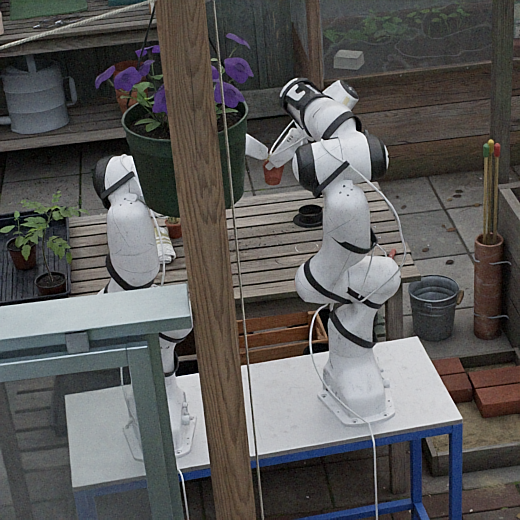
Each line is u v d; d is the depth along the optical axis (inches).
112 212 109.35
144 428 69.25
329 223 110.85
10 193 233.92
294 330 162.34
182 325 67.31
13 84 227.51
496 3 163.95
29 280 141.26
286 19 245.84
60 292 134.75
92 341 67.73
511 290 174.30
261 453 117.31
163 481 71.26
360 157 109.49
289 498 153.07
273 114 255.24
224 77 249.99
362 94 217.73
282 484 155.45
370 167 109.84
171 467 72.62
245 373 128.92
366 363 121.03
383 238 144.00
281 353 154.64
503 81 169.25
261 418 122.04
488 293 175.77
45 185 235.89
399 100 219.14
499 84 169.40
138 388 67.86
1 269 143.96
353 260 113.36
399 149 223.94
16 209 227.85
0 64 243.45
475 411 163.22
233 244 145.39
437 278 182.39
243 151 78.07
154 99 74.72
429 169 226.68
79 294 138.04
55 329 65.49
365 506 142.85
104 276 141.09
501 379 165.14
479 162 227.19
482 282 175.22
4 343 66.53
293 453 118.05
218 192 63.19
